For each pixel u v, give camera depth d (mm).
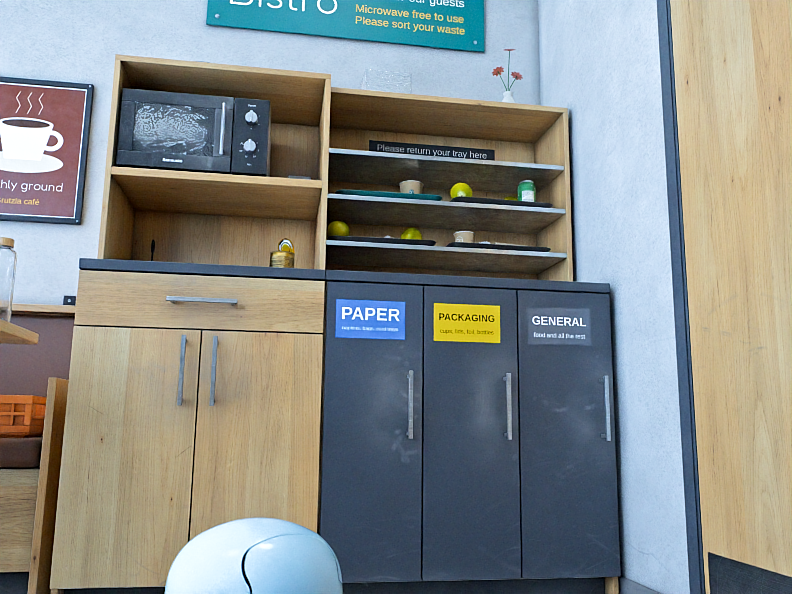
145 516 1825
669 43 1903
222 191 2285
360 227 2631
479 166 2469
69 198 2486
